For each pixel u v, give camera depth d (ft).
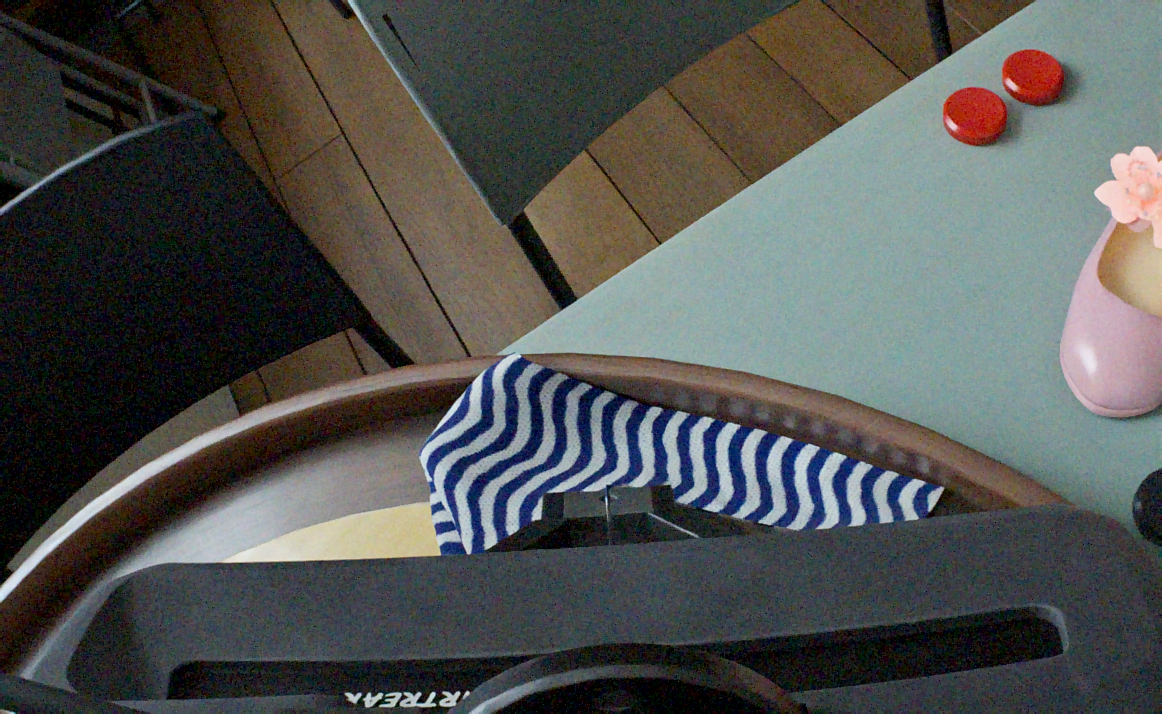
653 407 1.439
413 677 0.506
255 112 5.707
